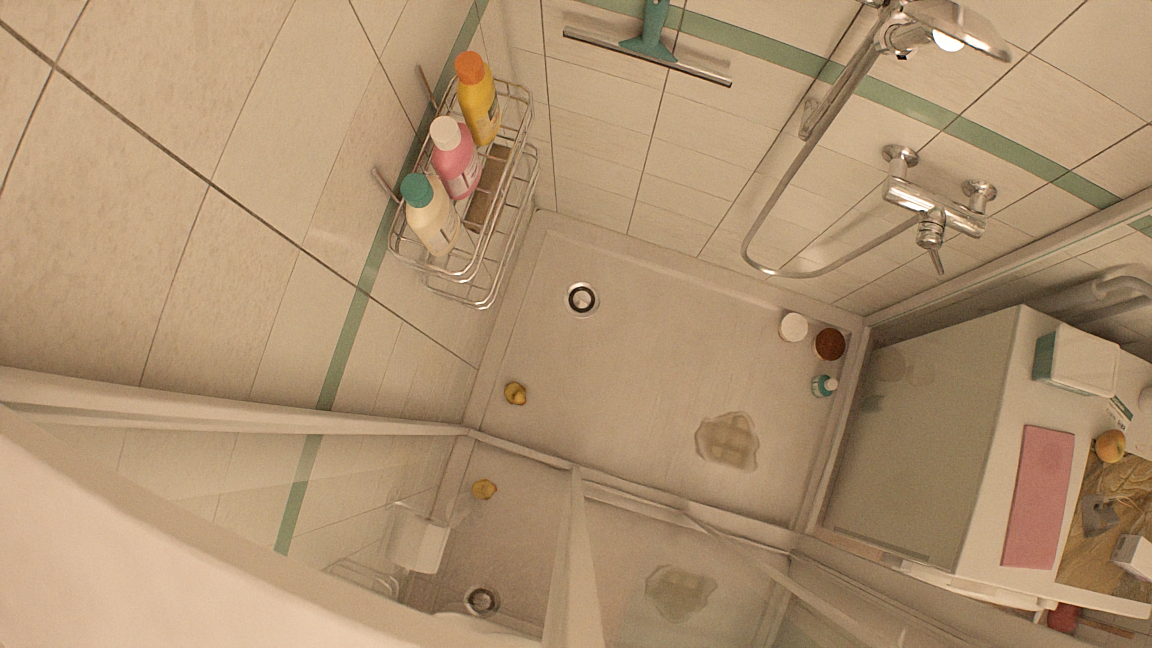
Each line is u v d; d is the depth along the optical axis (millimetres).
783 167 1321
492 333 2071
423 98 892
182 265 488
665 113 1276
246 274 594
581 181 1785
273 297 662
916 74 875
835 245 1608
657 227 1943
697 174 1500
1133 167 817
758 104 1126
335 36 601
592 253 2141
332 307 825
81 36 305
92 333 400
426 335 1335
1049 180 966
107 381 429
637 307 2119
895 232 1235
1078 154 863
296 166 622
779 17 878
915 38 587
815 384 2039
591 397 2087
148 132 398
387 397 1189
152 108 393
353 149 736
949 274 1506
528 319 2116
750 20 909
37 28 270
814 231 1577
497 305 2029
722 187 1522
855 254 1415
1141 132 738
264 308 650
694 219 1782
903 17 672
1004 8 673
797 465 2060
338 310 847
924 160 1085
